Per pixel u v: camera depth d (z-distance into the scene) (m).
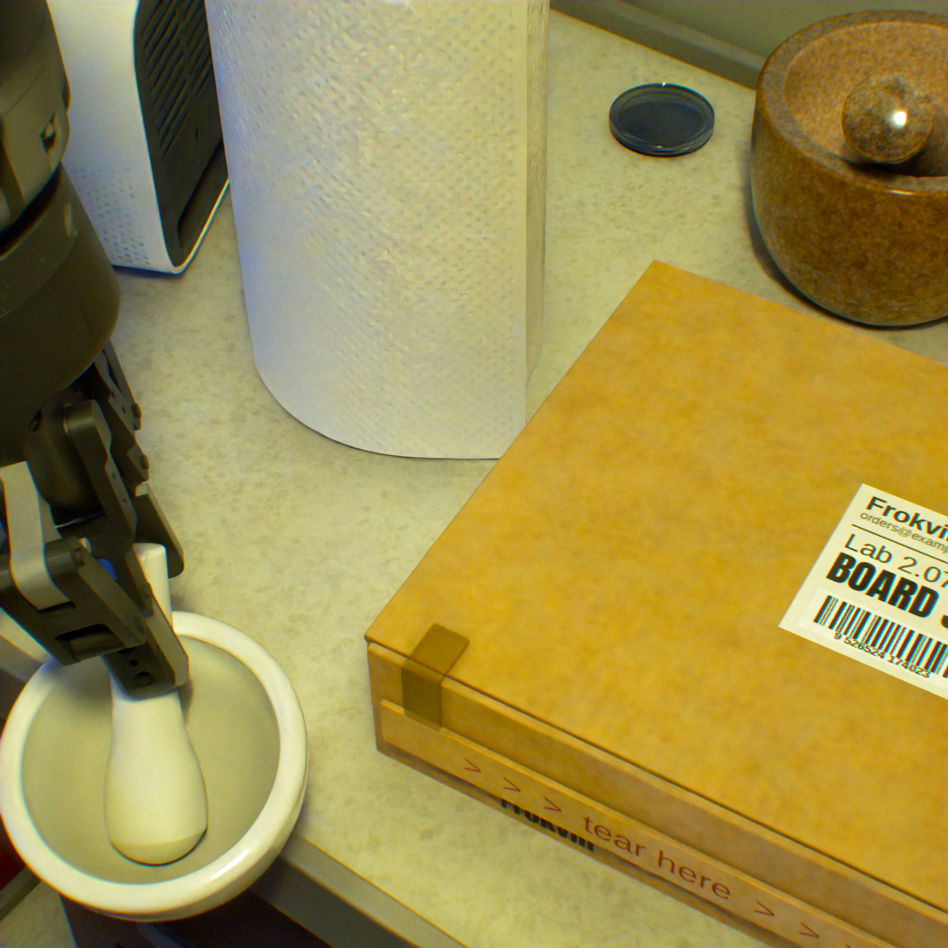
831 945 0.592
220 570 0.742
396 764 0.679
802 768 0.594
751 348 0.724
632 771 0.594
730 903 0.607
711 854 0.599
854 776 0.591
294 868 0.637
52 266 0.477
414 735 0.644
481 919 0.636
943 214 0.750
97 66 0.755
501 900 0.641
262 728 0.618
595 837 0.625
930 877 0.567
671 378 0.714
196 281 0.859
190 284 0.857
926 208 0.747
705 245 0.872
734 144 0.923
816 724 0.605
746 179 0.905
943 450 0.687
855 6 0.999
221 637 0.607
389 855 0.653
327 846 0.656
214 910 1.084
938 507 0.668
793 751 0.598
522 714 0.609
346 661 0.711
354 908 0.626
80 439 0.521
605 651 0.626
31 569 0.489
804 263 0.796
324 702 0.698
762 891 0.592
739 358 0.721
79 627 0.516
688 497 0.672
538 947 0.629
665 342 0.727
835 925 0.583
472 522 0.665
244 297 0.851
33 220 0.472
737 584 0.645
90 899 0.569
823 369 0.716
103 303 0.500
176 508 0.764
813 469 0.681
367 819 0.663
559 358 0.822
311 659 0.712
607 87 0.956
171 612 0.599
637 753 0.598
